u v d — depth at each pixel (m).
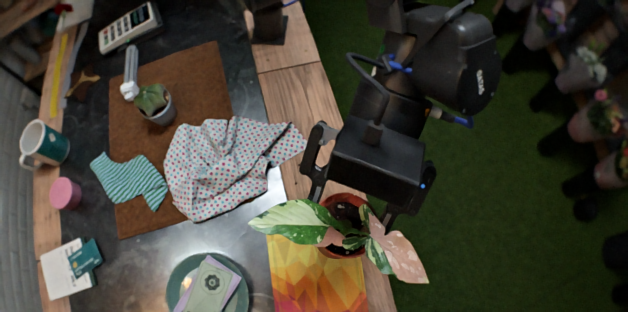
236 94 0.595
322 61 1.663
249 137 0.560
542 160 1.481
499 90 1.608
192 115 0.580
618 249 1.130
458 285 1.323
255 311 0.483
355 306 0.480
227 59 0.620
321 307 0.481
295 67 0.611
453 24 0.164
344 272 0.497
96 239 0.519
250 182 0.537
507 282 1.301
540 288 1.276
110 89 0.607
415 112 0.239
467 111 0.197
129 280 0.498
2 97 1.054
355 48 1.700
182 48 0.635
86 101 0.607
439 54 0.187
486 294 1.292
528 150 1.497
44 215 0.534
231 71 0.611
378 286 0.490
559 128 1.278
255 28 0.606
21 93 1.210
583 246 1.319
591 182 1.150
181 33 0.648
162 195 0.532
